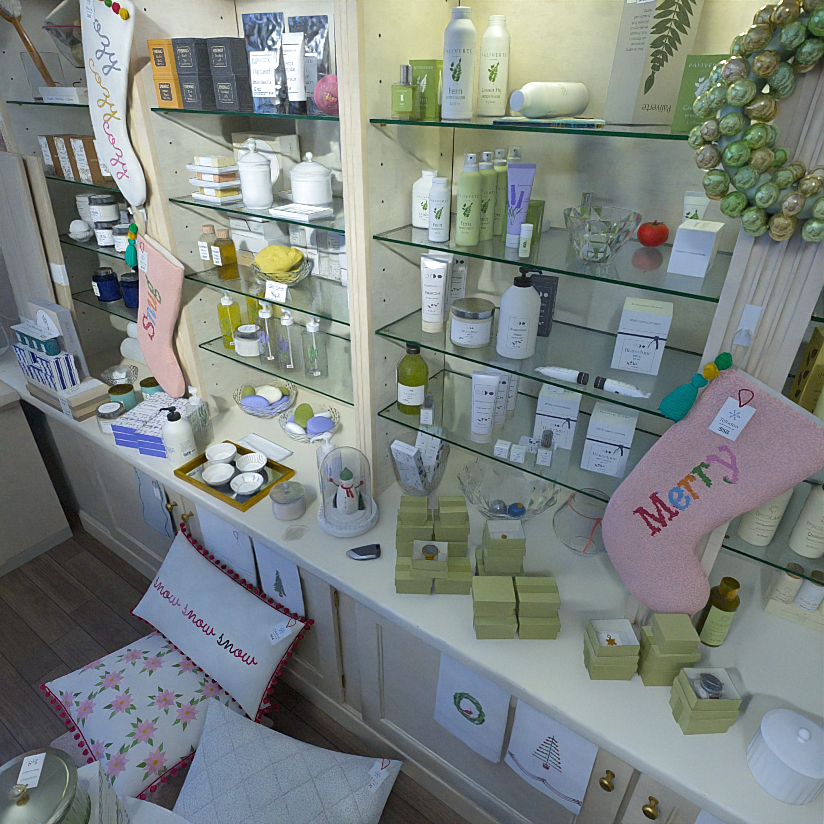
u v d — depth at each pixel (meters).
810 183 0.664
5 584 2.178
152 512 1.815
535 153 1.216
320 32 1.223
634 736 0.968
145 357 1.806
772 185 0.680
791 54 0.646
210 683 1.558
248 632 1.498
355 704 1.632
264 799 1.288
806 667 1.085
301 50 1.132
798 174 0.685
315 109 1.289
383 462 1.493
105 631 1.996
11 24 1.756
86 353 2.263
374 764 1.394
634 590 1.078
